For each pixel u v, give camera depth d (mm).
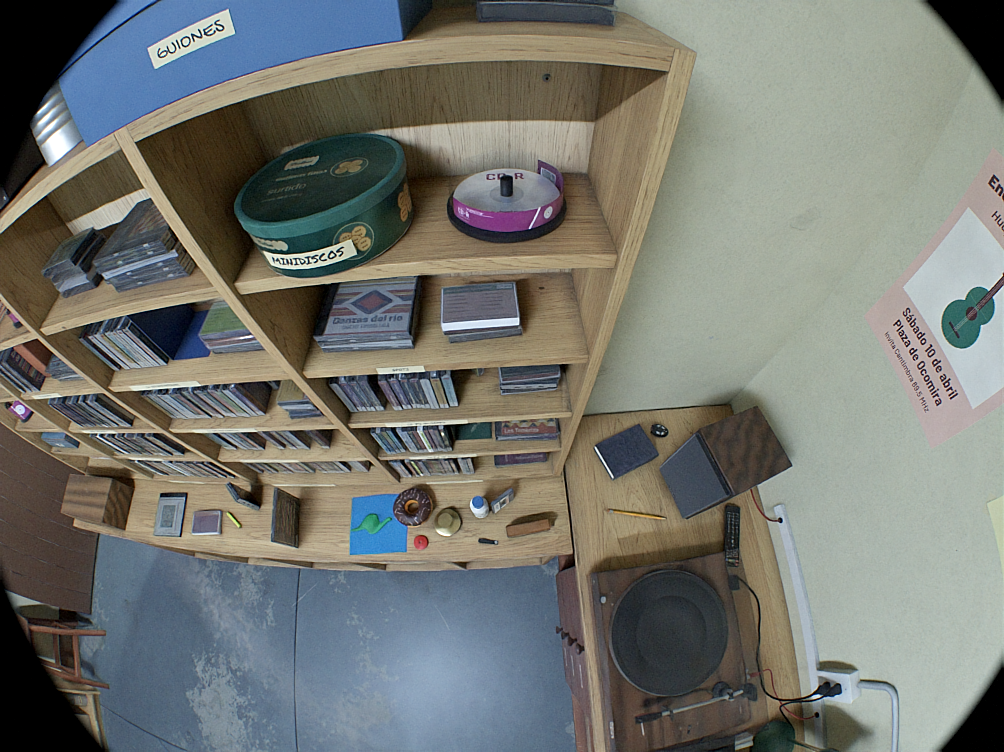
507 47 197
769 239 578
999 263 301
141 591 1385
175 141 236
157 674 1170
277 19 155
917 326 487
